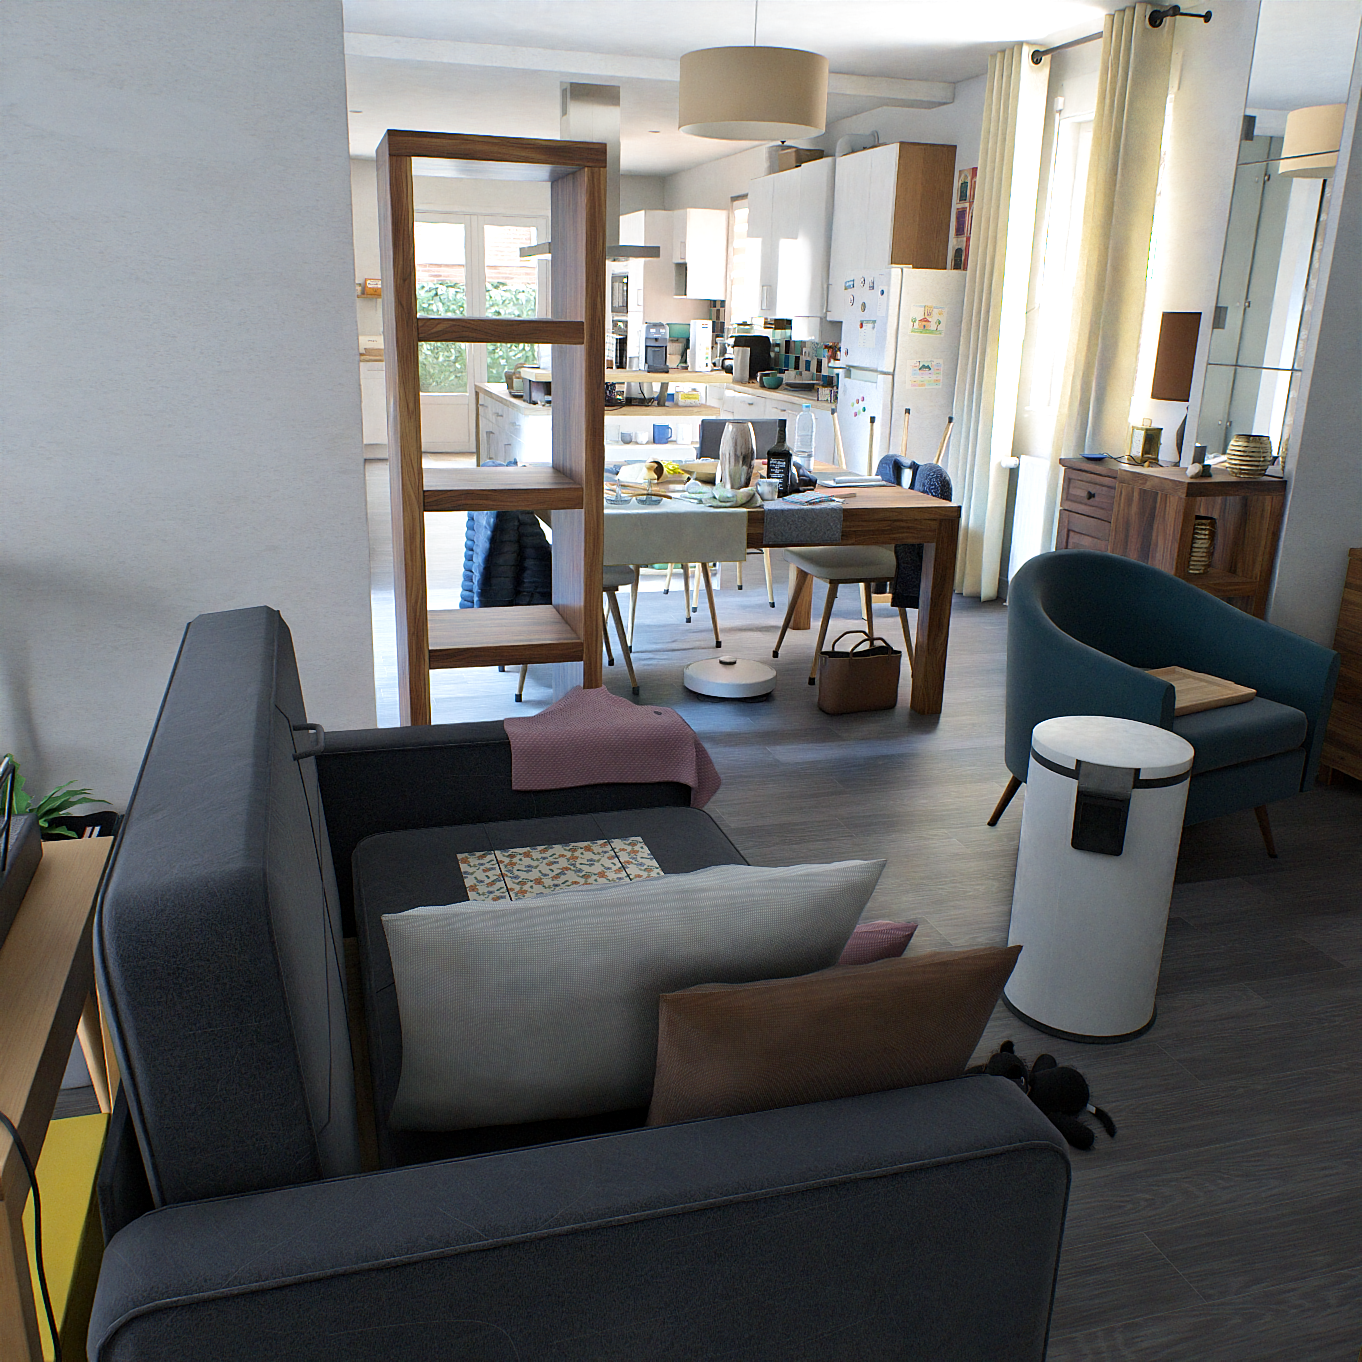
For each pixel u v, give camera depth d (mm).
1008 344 5860
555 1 5010
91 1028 1889
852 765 3972
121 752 2730
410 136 2201
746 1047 1226
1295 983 2732
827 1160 1207
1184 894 3141
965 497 6215
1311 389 3574
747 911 1255
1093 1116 2258
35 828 1578
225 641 1887
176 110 2407
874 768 3951
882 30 5371
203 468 2608
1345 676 3780
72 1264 1430
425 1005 1224
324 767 2268
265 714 1562
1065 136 5708
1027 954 2525
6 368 2452
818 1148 1224
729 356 9138
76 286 2445
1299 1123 2254
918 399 6280
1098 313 5140
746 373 8719
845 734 4261
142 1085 1116
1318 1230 1989
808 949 1309
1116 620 3576
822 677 4469
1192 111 4855
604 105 6539
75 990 1397
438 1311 1097
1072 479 5050
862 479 4700
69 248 2423
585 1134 1462
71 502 2556
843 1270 1218
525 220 11433
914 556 4758
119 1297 1029
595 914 1216
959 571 6327
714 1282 1176
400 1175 1171
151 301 2490
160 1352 1030
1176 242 4988
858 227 6972
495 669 4906
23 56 2312
